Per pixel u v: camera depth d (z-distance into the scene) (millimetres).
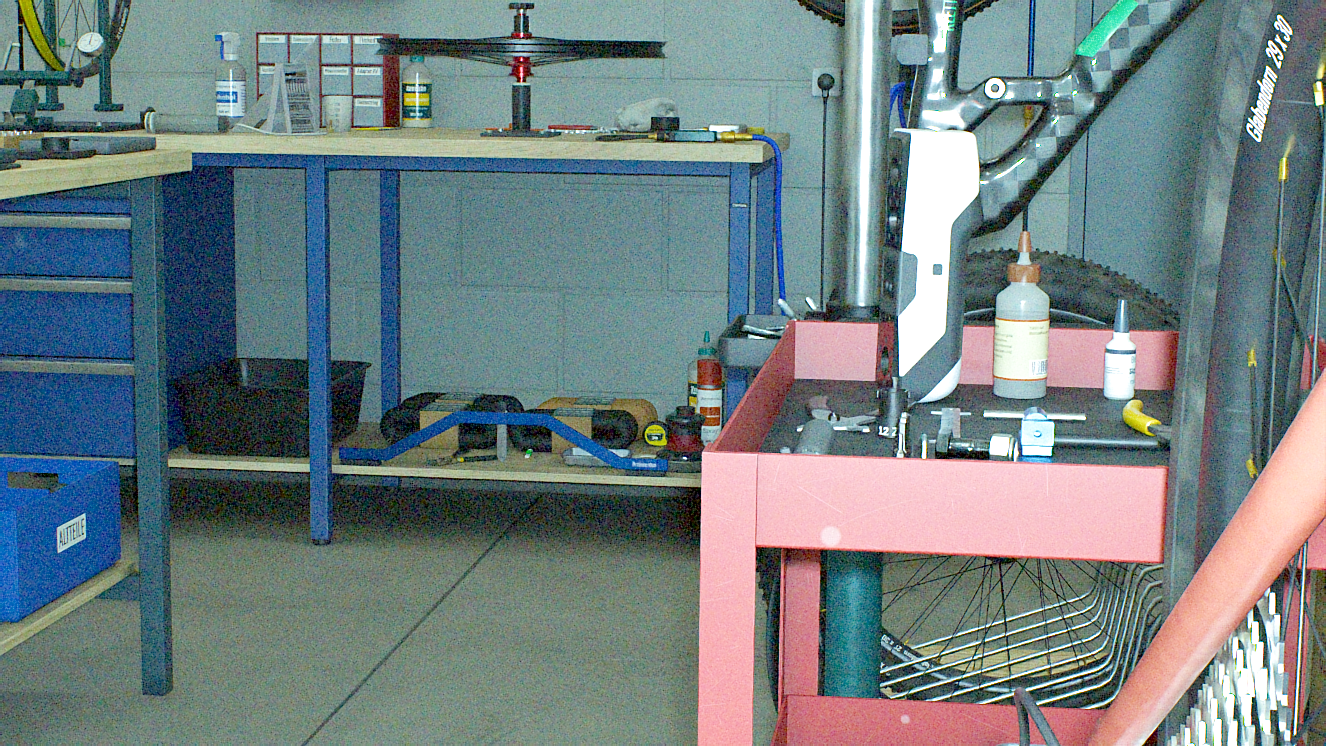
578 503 5174
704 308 5181
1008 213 2062
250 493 5245
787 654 1898
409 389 5310
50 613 3276
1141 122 4987
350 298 5296
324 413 4661
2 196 2837
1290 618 1834
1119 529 1219
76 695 3598
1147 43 2024
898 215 1710
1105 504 1218
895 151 1722
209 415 4793
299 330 5324
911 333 1714
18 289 4679
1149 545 1218
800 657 1897
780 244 4538
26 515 3227
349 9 5195
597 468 4715
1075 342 1823
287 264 5305
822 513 1240
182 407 4805
